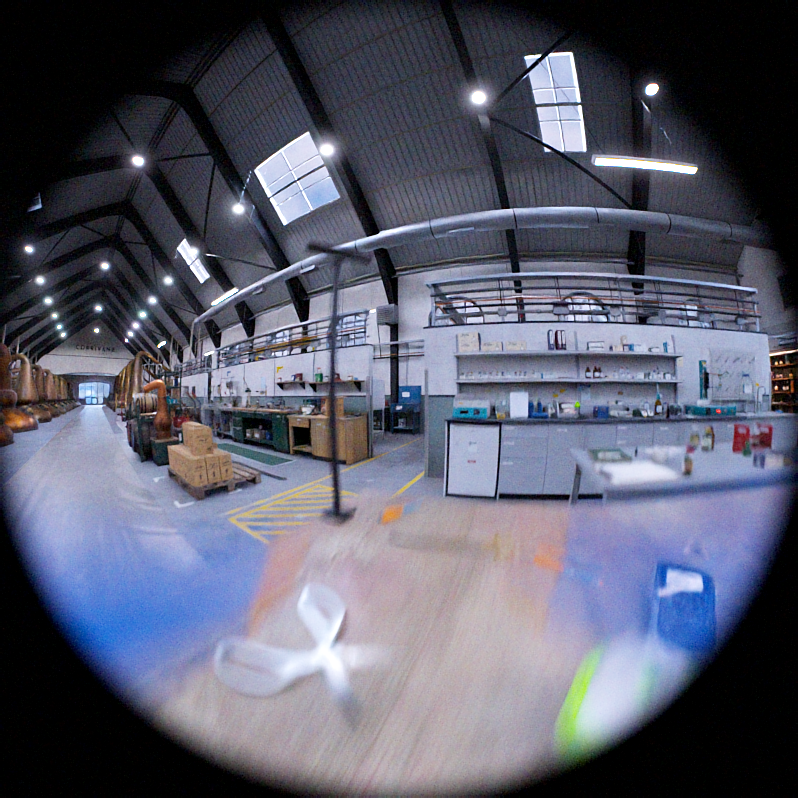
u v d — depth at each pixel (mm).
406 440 6692
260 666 142
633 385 2353
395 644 201
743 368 1430
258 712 91
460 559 379
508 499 2561
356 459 4427
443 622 234
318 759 62
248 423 5644
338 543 437
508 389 3099
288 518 2140
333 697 124
